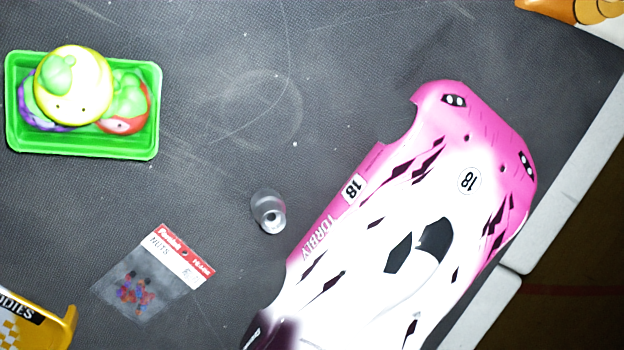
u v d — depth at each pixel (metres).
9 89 0.344
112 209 0.441
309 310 0.468
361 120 0.473
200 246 0.475
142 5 0.391
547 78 0.509
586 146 0.557
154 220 0.454
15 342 0.405
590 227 1.609
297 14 0.425
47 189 0.420
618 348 1.882
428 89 0.457
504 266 0.610
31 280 0.443
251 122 0.447
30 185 0.415
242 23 0.416
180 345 0.506
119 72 0.364
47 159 0.412
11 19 0.369
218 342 0.516
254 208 0.452
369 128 0.477
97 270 0.456
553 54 0.501
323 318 0.478
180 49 0.411
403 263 0.461
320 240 0.462
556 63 0.506
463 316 0.595
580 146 0.555
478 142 0.474
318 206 0.492
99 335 0.479
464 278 0.509
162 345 0.501
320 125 0.464
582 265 1.659
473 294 0.581
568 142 0.543
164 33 0.403
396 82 0.469
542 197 0.559
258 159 0.460
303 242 0.486
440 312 0.515
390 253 0.470
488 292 0.592
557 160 0.547
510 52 0.488
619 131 0.563
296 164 0.471
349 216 0.452
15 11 0.367
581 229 1.601
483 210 0.491
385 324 0.501
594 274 1.691
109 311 0.473
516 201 0.499
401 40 0.456
